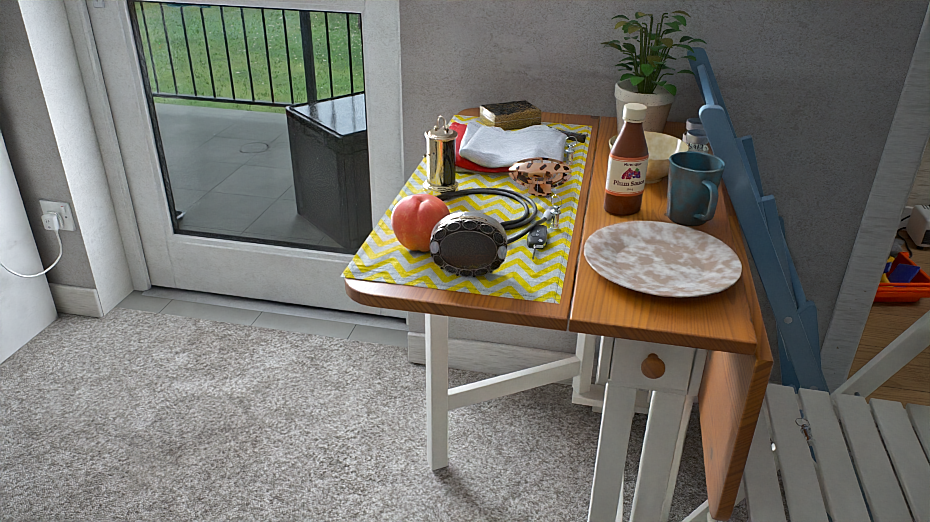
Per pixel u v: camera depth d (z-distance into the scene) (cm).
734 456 94.5
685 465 169.9
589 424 181.6
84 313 219.7
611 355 103.7
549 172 118.3
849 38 142.2
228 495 160.4
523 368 195.2
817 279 167.4
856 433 114.5
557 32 153.2
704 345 87.5
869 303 166.1
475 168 127.8
